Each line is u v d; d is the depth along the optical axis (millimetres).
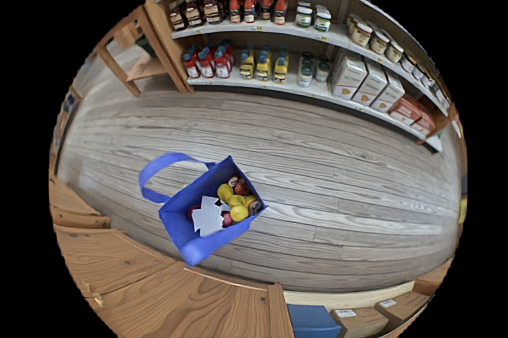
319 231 738
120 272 340
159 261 549
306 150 832
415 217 715
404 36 295
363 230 726
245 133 865
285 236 740
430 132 640
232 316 348
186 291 416
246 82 797
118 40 1129
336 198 771
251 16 436
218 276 592
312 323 413
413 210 726
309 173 804
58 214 281
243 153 839
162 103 950
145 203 795
